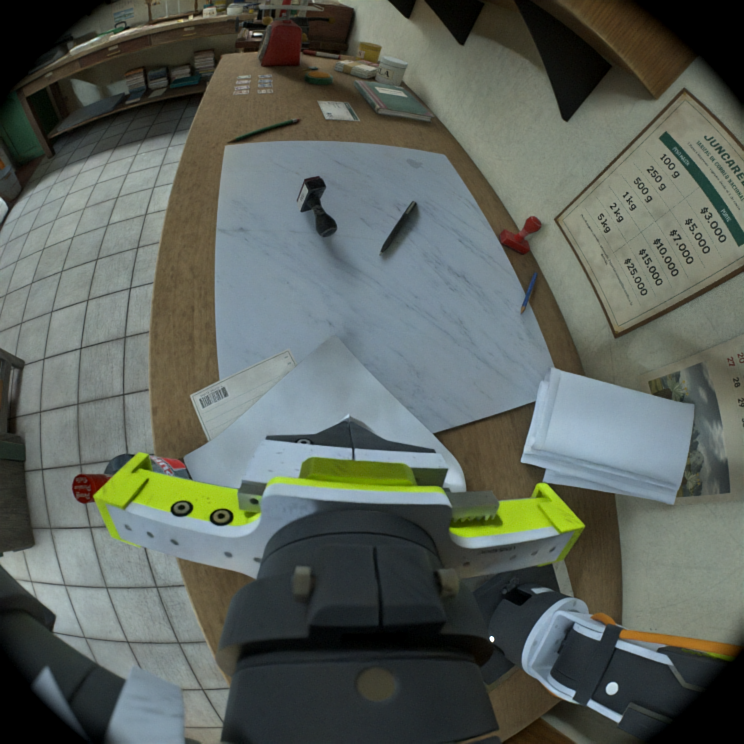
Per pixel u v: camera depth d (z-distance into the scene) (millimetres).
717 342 187
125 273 1119
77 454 838
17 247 915
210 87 429
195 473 205
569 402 283
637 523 307
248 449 250
